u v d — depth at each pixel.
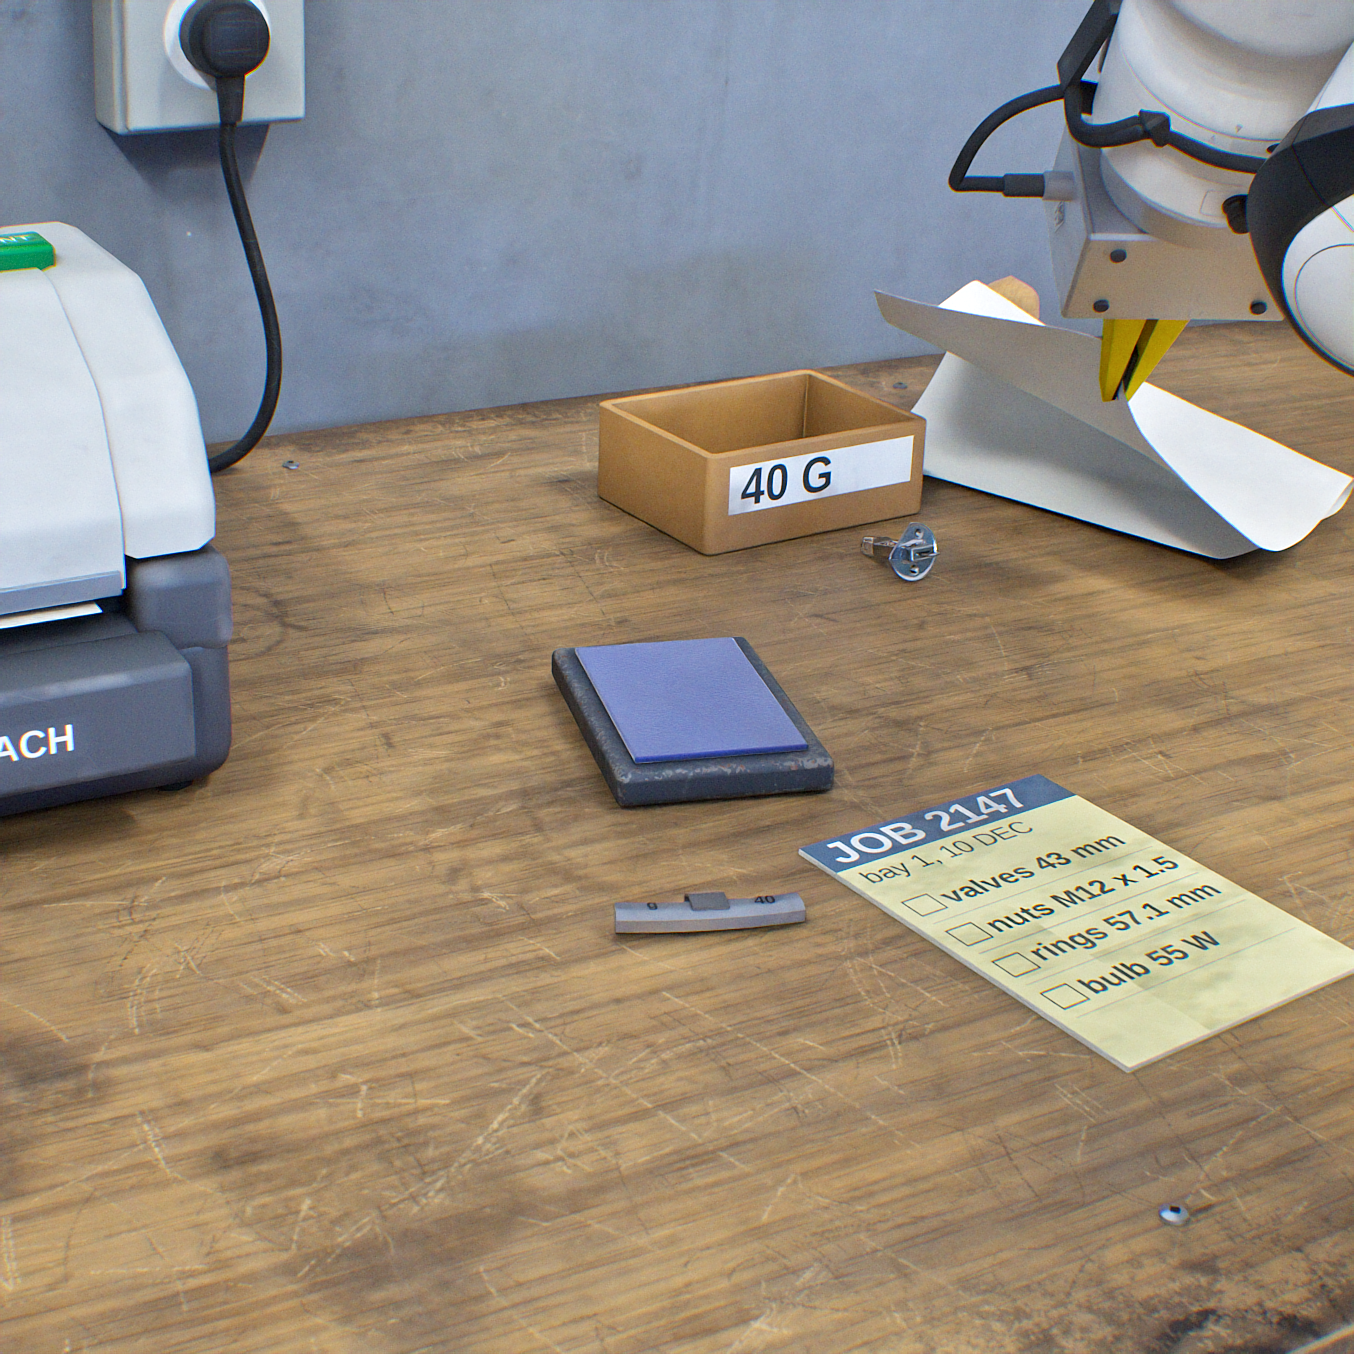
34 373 0.689
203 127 0.995
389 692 0.819
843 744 0.793
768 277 1.216
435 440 1.092
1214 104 0.730
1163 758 0.791
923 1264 0.529
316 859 0.702
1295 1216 0.549
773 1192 0.554
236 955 0.647
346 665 0.840
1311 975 0.652
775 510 0.968
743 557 0.959
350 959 0.648
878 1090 0.596
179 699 0.680
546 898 0.685
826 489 0.979
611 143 1.139
